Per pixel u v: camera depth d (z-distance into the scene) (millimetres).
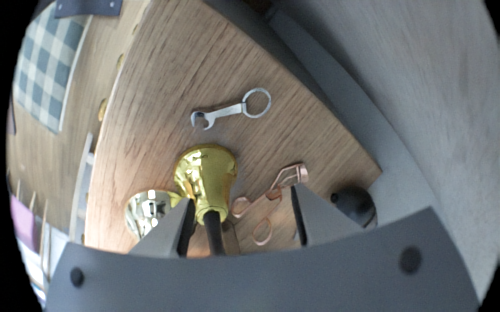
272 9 981
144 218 252
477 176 72
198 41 182
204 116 222
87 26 695
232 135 256
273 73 225
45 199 1091
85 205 1142
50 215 1203
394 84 177
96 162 210
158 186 265
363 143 516
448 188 174
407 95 156
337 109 600
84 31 699
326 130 300
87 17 665
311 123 283
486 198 63
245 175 302
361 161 378
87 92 892
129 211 254
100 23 729
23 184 865
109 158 215
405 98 170
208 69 201
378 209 444
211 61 197
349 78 593
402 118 249
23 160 784
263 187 329
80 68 796
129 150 220
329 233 79
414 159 377
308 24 490
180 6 157
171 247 81
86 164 982
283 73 229
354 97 567
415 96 135
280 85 236
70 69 759
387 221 419
